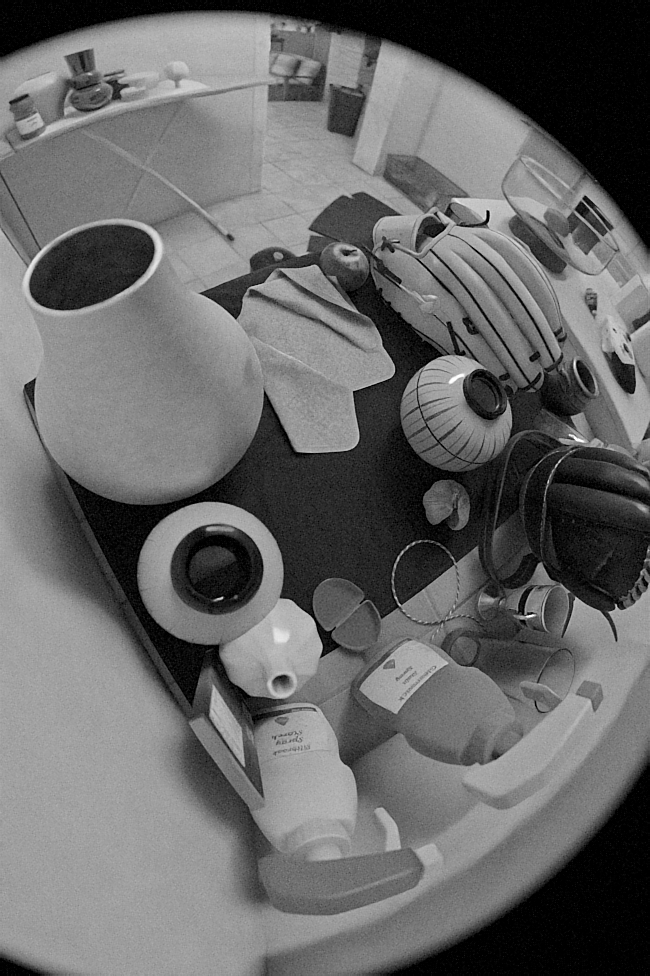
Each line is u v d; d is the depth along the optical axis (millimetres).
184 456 250
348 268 356
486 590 342
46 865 80
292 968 78
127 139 942
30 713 147
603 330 314
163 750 252
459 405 265
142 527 371
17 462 304
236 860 205
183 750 286
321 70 1484
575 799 89
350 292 409
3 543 216
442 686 218
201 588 248
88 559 361
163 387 208
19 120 484
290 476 374
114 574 364
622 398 309
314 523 366
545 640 286
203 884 146
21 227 1141
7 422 322
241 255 1460
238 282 410
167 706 324
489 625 342
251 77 644
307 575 358
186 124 958
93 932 61
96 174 1068
